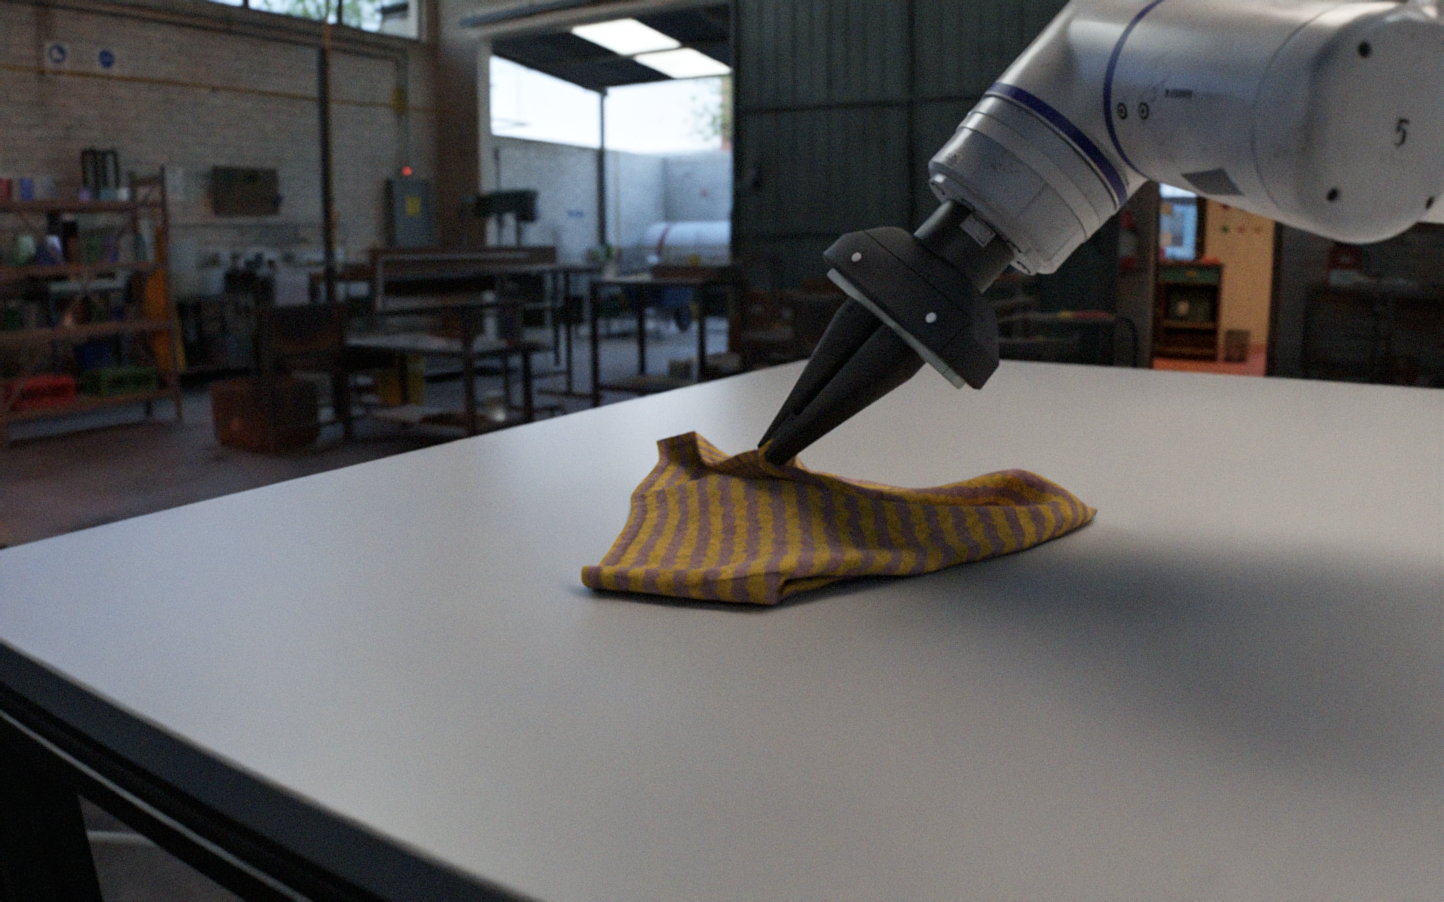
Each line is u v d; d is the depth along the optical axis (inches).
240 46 312.66
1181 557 20.03
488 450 31.62
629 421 36.91
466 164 390.41
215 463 176.76
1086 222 20.07
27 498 149.09
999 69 277.61
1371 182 13.92
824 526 21.11
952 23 282.43
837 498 21.90
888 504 21.75
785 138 315.39
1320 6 13.91
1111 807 10.85
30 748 16.46
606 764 12.10
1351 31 13.05
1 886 19.43
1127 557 20.13
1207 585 18.26
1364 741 11.93
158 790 14.77
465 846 10.26
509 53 480.90
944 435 33.88
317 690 14.02
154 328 215.23
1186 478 27.15
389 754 12.22
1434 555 19.53
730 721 13.27
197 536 21.74
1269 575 18.70
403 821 10.70
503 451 31.45
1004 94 20.00
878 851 10.20
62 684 14.21
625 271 436.99
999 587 18.49
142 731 12.99
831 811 11.01
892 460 29.90
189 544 21.11
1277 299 259.11
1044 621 16.71
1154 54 16.76
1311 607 16.87
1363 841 9.74
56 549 20.49
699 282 217.38
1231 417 37.34
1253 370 315.78
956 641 15.93
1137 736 12.50
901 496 22.60
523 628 16.61
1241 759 11.73
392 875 10.45
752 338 207.80
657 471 28.14
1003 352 98.89
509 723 13.16
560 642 16.01
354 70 355.76
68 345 273.08
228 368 320.39
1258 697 13.43
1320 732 12.27
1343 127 13.42
